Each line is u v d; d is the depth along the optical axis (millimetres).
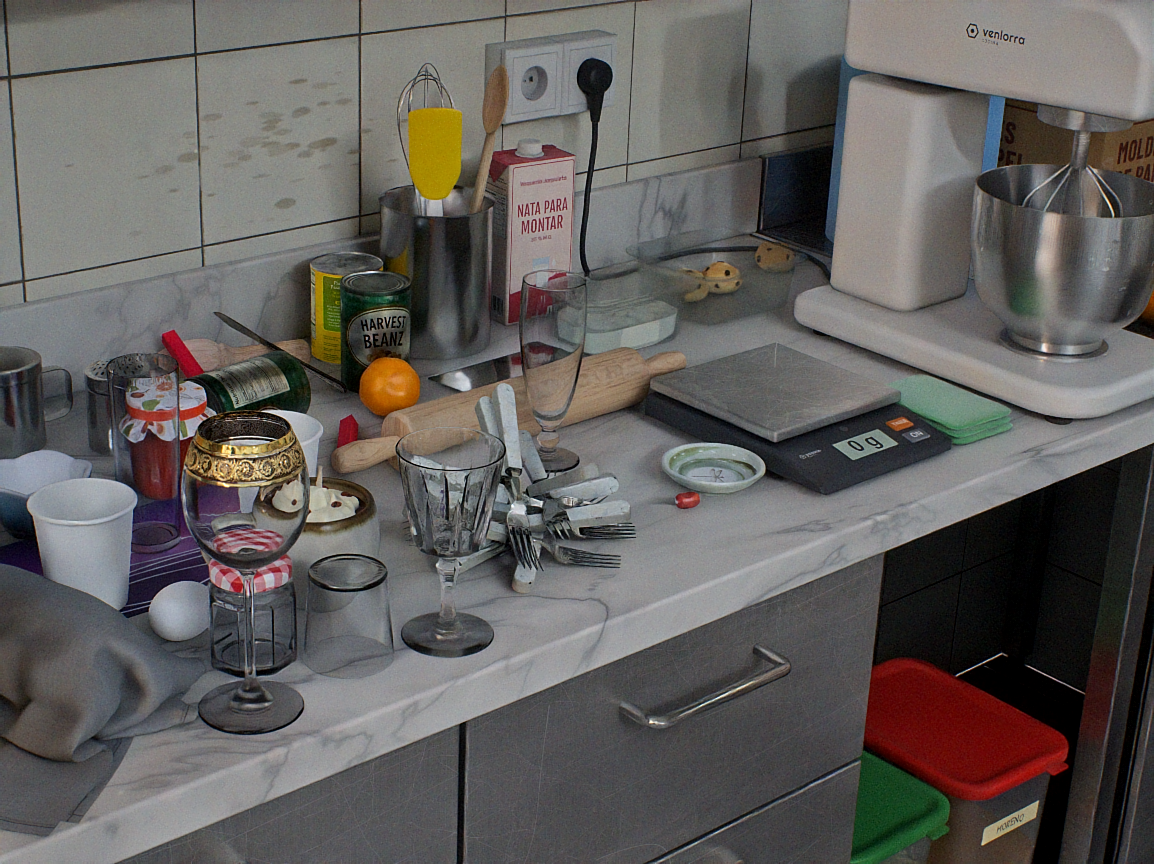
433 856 1540
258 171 2060
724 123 2508
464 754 1531
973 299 2235
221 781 1353
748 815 1814
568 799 1629
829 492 1803
